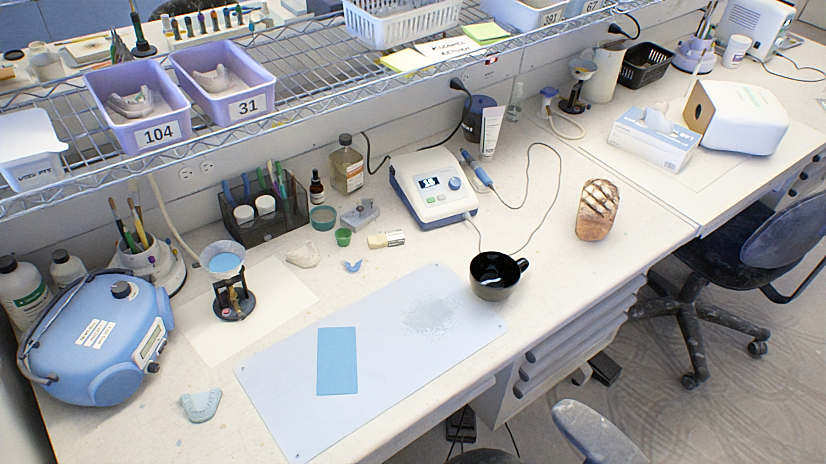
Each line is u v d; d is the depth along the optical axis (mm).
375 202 1436
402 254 1311
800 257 1766
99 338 959
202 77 999
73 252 1168
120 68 948
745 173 1606
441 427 1913
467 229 1384
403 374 1081
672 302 2183
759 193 1606
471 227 1390
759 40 2082
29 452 939
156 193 1169
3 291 1020
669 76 2008
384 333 1147
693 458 1885
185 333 1123
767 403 2051
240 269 1115
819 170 2177
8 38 3238
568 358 1498
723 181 1573
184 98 885
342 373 1073
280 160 1345
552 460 1853
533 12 1217
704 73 2024
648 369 2126
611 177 1567
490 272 1262
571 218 1435
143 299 1027
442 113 1624
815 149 1720
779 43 2051
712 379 2110
